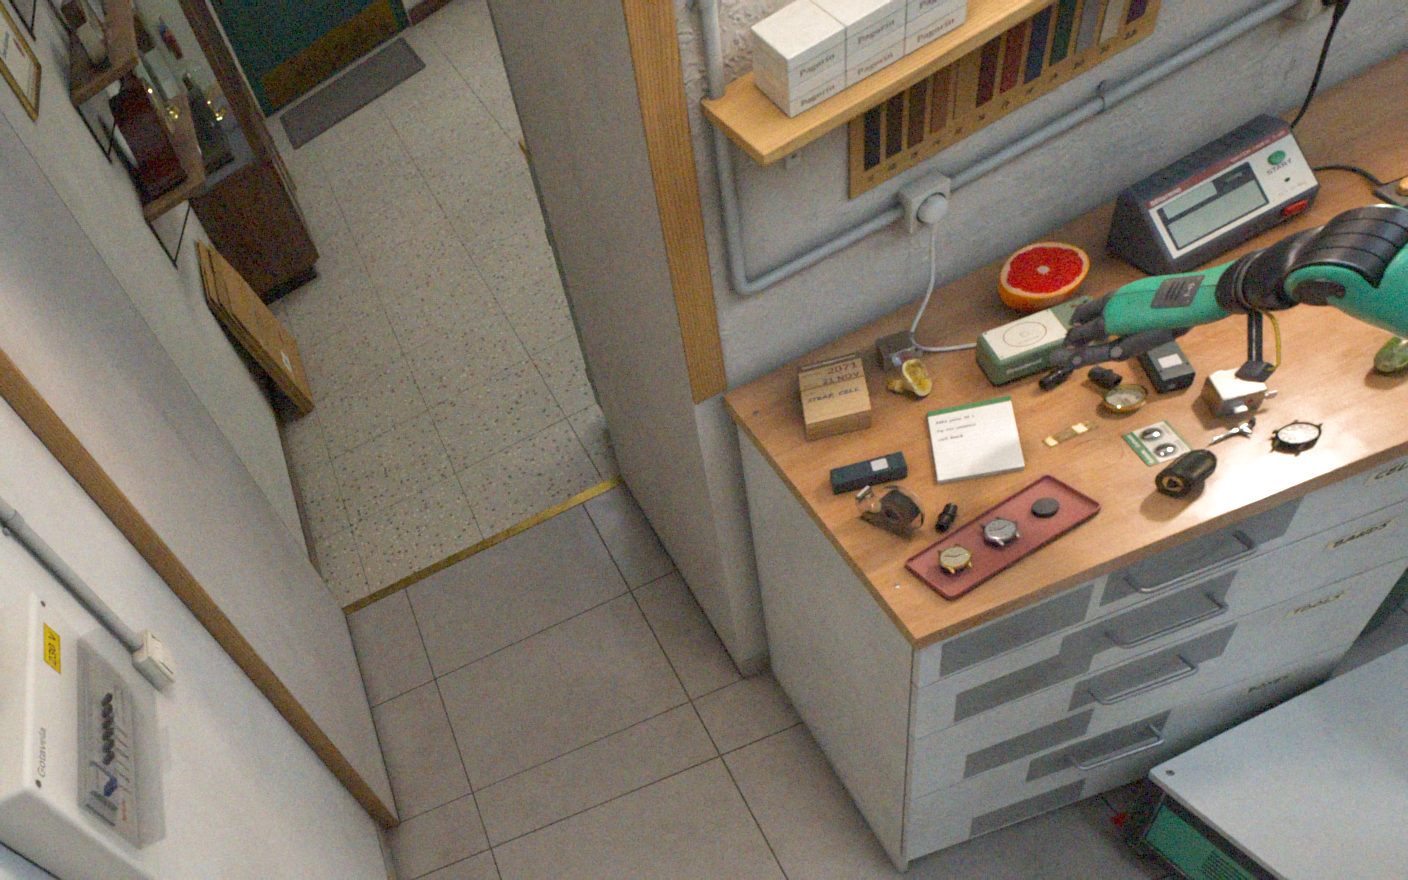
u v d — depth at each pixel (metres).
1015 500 1.329
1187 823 1.583
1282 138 1.349
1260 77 1.436
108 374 1.822
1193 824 1.571
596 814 2.340
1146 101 1.427
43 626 1.095
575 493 2.923
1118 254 1.456
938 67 1.145
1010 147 1.420
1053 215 1.537
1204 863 1.609
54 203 1.958
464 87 4.646
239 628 1.937
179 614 1.793
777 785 2.177
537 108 1.866
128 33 2.787
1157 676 1.507
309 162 4.979
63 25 3.055
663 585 2.603
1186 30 1.364
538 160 2.061
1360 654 1.821
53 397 1.510
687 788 2.270
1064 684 1.477
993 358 1.415
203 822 1.504
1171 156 1.500
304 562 2.828
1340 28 1.407
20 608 1.101
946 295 1.573
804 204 1.446
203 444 2.285
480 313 3.623
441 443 3.324
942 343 1.527
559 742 2.492
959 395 1.463
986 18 1.130
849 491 1.461
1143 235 1.401
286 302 4.316
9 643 1.074
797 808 2.129
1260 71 1.429
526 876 2.337
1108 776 1.749
